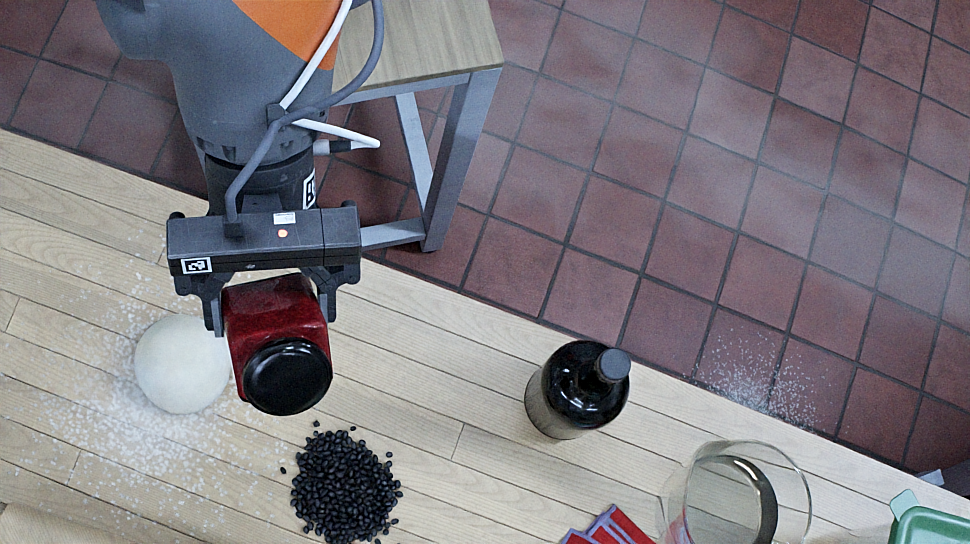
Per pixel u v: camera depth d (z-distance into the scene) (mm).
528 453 1225
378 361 1239
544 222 2187
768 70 2230
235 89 697
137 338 1243
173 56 690
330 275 857
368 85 1322
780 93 2223
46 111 2223
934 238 2182
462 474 1222
